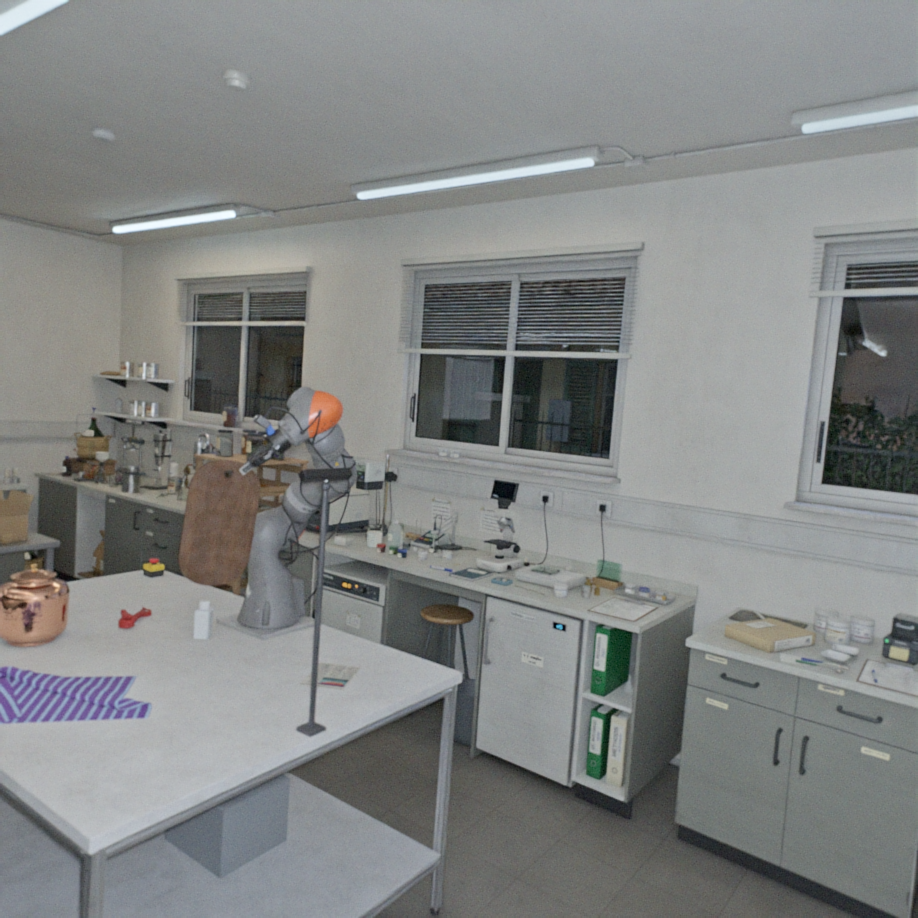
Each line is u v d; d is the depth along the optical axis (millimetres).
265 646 2702
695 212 3747
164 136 3718
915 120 2858
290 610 2911
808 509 3353
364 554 4199
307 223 5421
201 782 1769
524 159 3605
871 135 3080
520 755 3600
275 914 2261
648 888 2865
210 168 4209
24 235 6323
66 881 2352
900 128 2993
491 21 2357
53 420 6663
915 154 3187
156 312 6683
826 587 3427
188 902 2290
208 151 3901
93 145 3962
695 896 2842
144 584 3396
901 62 2461
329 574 4399
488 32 2427
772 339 3540
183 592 3311
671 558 3862
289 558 4537
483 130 3299
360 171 4044
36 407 6538
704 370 3736
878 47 2373
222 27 2534
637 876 2932
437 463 4784
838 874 2776
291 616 2909
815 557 3410
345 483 2688
